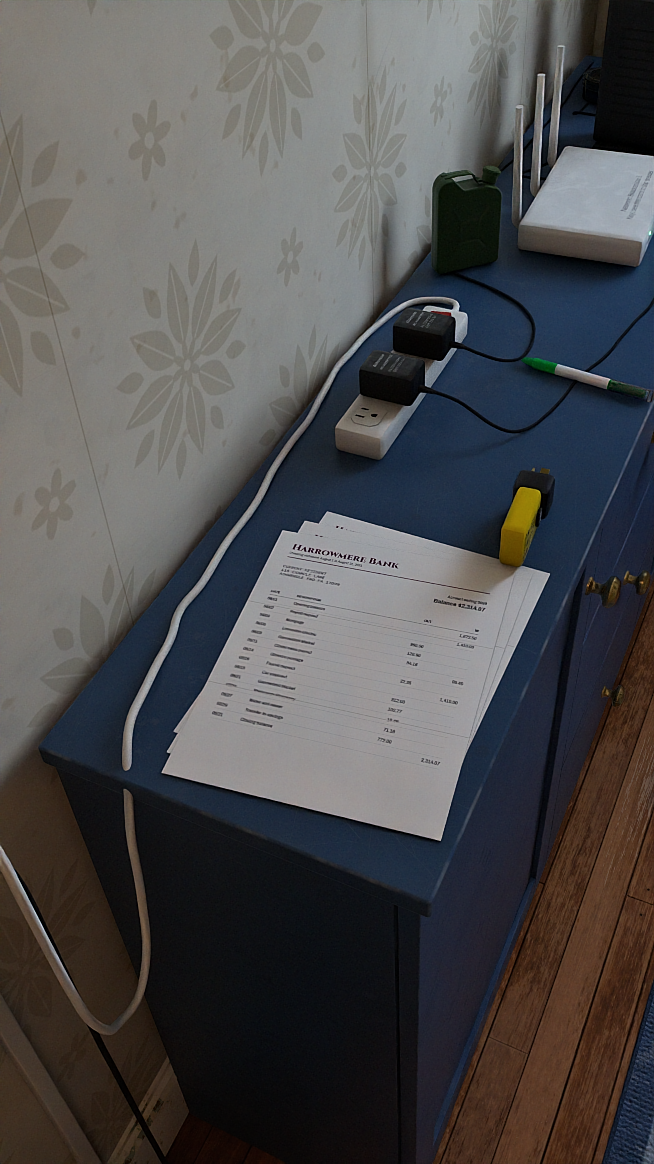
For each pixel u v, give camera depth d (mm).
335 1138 1232
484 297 1283
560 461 1066
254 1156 1403
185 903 963
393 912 800
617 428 1098
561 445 1084
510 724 849
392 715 858
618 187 1372
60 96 704
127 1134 1297
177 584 975
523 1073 1457
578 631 1177
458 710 858
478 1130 1411
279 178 1000
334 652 907
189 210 878
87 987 1101
